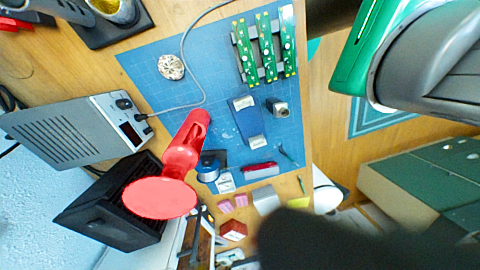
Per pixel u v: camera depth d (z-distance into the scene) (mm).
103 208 208
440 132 1615
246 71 270
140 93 285
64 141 224
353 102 1230
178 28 242
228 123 347
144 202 114
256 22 234
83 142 229
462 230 949
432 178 1286
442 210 1074
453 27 154
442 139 1671
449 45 156
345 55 258
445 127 1584
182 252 283
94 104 207
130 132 255
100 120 216
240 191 489
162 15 231
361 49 230
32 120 202
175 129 334
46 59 238
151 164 347
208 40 255
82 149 235
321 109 1224
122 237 248
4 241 225
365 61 225
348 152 1559
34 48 229
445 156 1428
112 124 225
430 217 1143
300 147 422
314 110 1219
